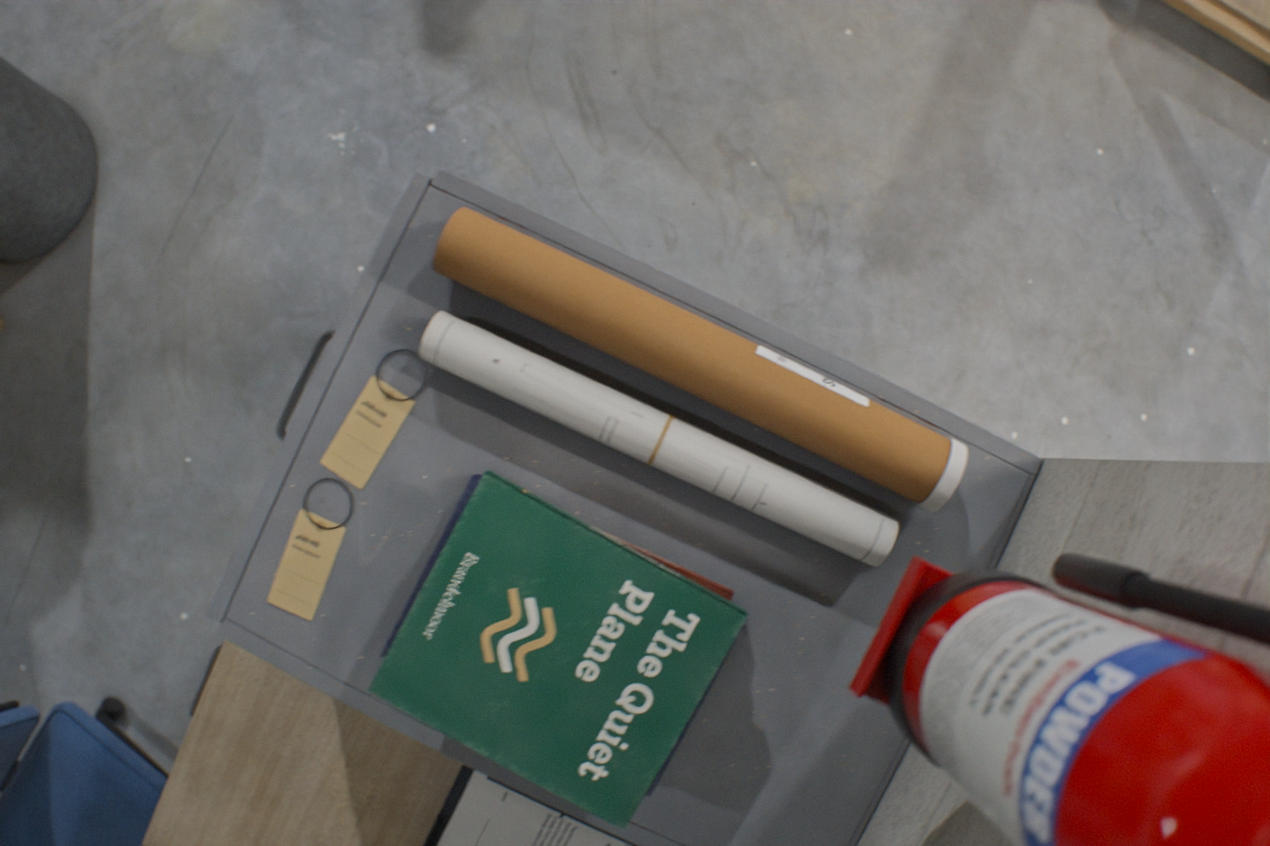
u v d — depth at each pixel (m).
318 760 1.026
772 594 0.756
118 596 1.767
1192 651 0.301
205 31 1.811
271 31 1.810
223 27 1.811
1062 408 1.783
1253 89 1.810
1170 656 0.300
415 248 0.766
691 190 1.798
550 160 1.800
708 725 0.752
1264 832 0.233
